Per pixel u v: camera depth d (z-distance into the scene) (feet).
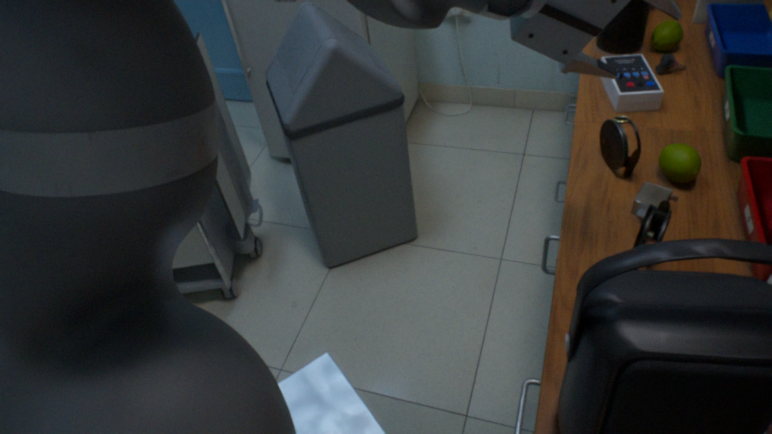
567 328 2.416
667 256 1.381
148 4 0.953
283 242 7.129
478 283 6.271
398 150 5.874
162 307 1.314
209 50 9.235
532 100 8.438
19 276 1.011
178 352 1.198
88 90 0.862
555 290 2.569
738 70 3.322
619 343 1.492
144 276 1.266
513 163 7.685
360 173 5.901
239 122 9.311
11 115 0.853
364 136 5.616
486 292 6.167
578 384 1.706
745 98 3.397
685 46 3.948
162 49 0.930
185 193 1.027
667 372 1.454
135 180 0.940
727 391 1.455
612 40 3.892
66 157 0.880
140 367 1.152
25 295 1.041
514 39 2.158
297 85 5.205
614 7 2.004
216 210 6.251
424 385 5.452
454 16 7.838
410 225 6.654
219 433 1.151
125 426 1.090
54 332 1.133
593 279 1.478
